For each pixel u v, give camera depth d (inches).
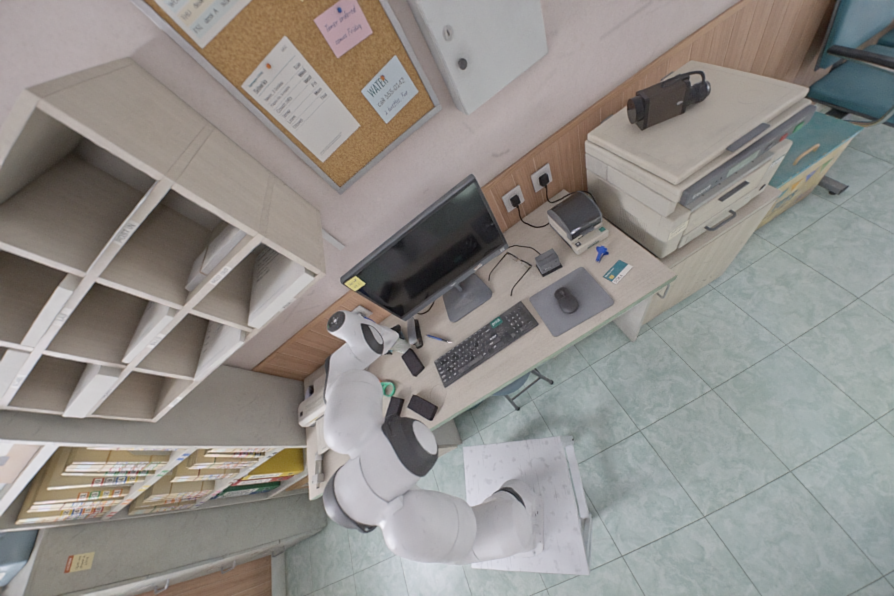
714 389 45.97
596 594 41.81
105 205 19.24
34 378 22.18
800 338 42.95
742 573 35.36
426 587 53.48
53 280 20.67
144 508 41.39
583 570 27.95
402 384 41.81
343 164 28.11
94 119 12.18
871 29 36.07
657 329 54.20
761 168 28.21
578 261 36.75
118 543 38.64
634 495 45.13
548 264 36.45
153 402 29.58
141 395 28.94
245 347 42.05
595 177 37.92
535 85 30.03
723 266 46.76
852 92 38.68
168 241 22.52
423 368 40.81
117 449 27.66
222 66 19.18
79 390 22.28
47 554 32.00
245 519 55.75
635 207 33.98
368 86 23.92
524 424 58.56
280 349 45.00
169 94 18.65
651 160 27.70
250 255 30.67
